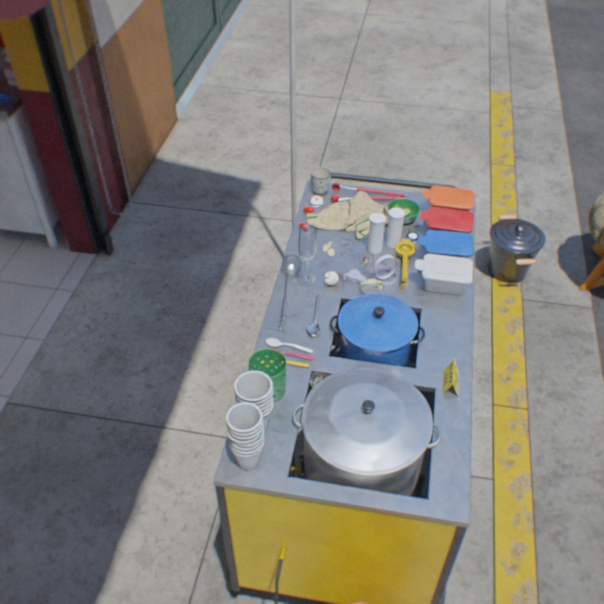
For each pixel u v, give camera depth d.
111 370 3.155
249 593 2.446
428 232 2.330
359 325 2.044
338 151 4.451
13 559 2.525
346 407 1.809
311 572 2.039
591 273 3.497
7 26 2.851
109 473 2.780
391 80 5.131
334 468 1.739
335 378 1.903
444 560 1.838
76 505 2.679
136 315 3.402
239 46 5.507
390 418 1.786
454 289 2.209
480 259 3.720
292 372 1.998
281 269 2.310
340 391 1.849
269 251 3.751
